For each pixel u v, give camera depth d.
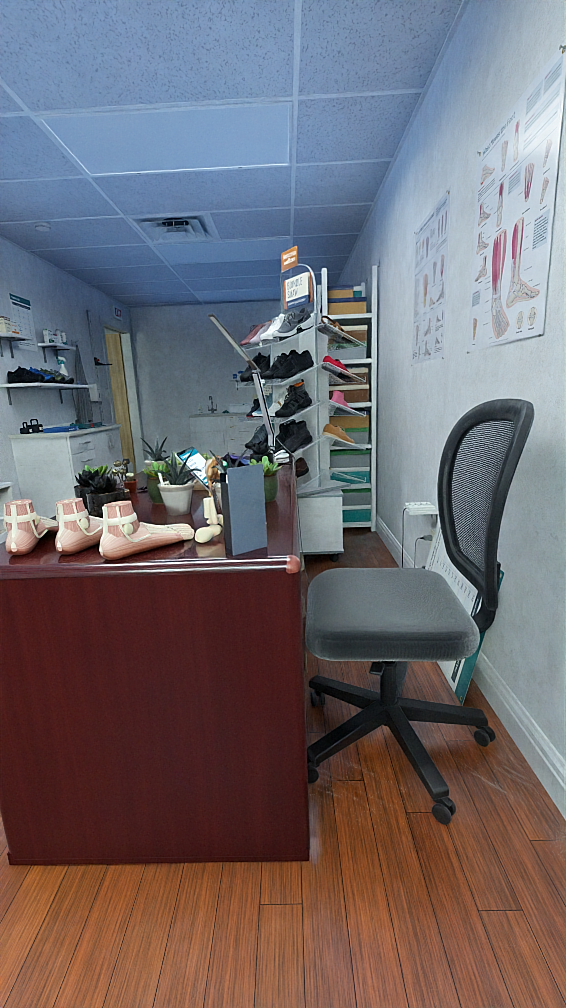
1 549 1.039
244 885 1.032
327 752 1.288
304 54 1.784
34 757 1.020
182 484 1.273
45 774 1.030
